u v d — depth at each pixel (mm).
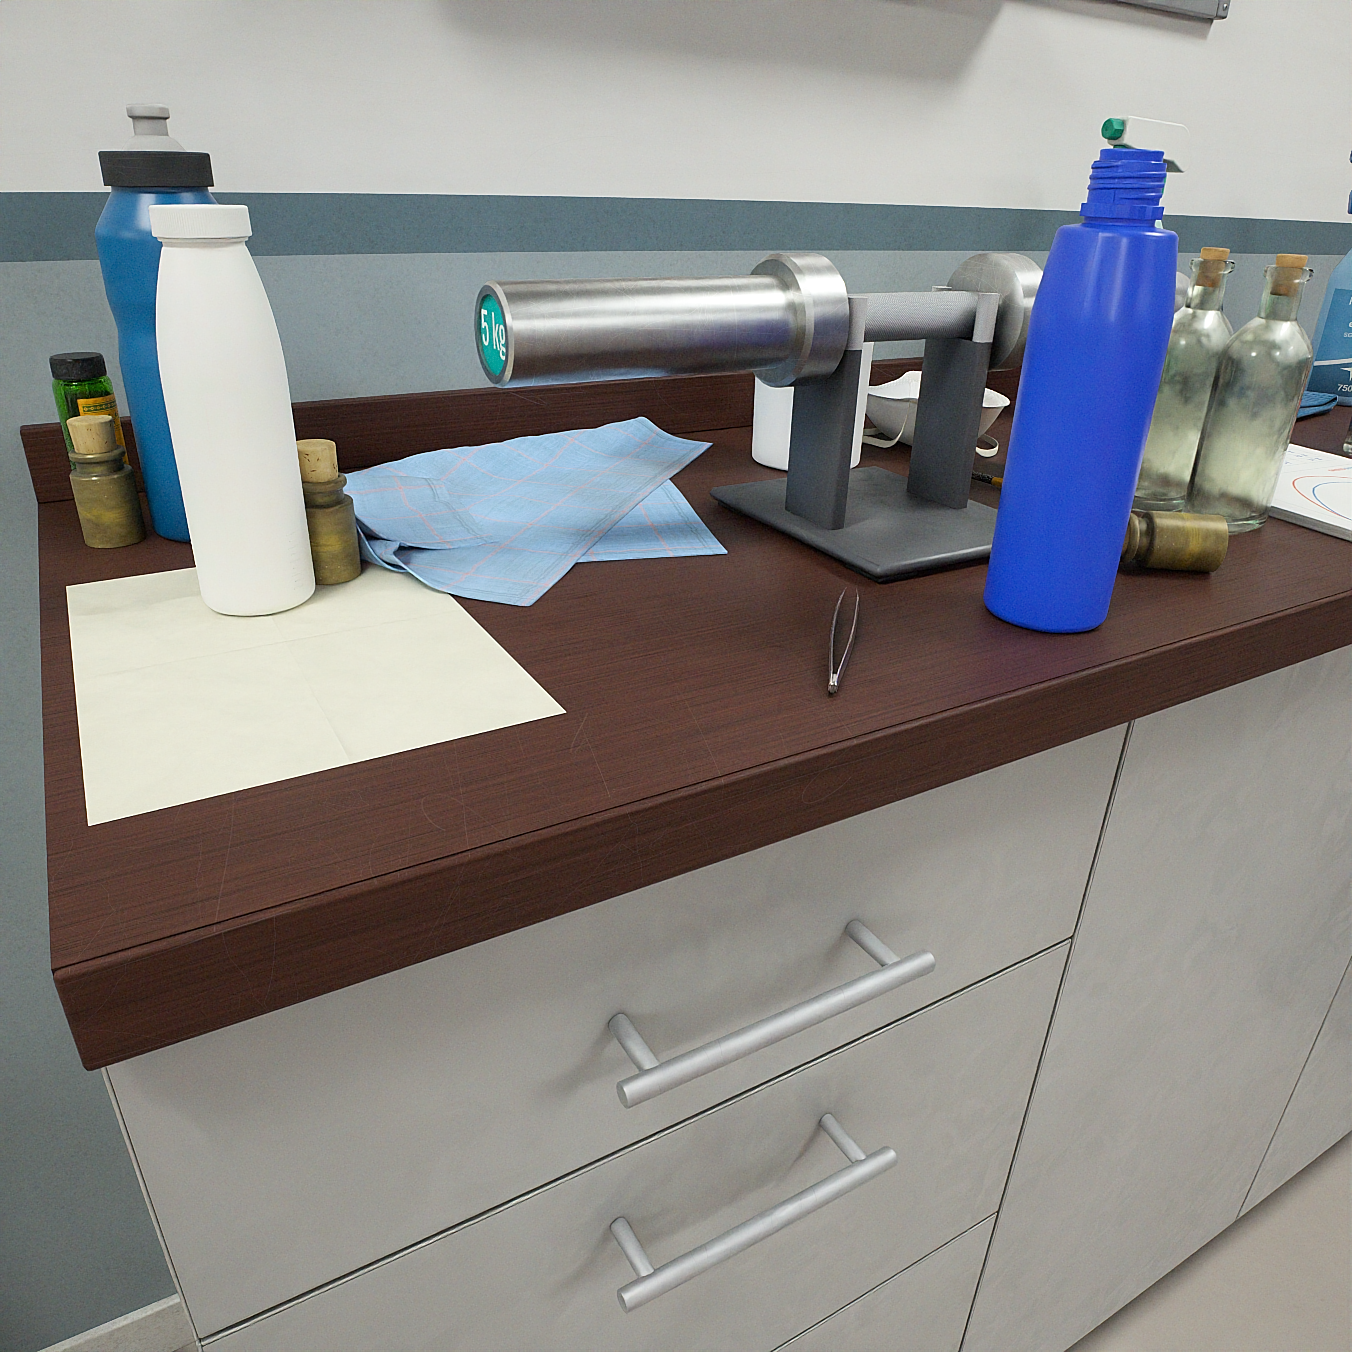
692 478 756
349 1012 354
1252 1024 845
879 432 910
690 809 371
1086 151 1015
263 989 309
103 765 371
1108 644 498
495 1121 415
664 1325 551
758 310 527
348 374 742
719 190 832
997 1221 733
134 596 520
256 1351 399
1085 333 444
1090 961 635
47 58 581
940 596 551
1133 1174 844
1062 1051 669
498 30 699
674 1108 474
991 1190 703
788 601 538
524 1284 471
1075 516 477
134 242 518
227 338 441
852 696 439
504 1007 391
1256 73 1094
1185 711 569
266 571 489
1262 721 625
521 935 381
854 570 581
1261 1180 1069
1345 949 894
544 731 404
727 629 502
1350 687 673
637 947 416
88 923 293
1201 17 1016
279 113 653
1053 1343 926
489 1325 470
